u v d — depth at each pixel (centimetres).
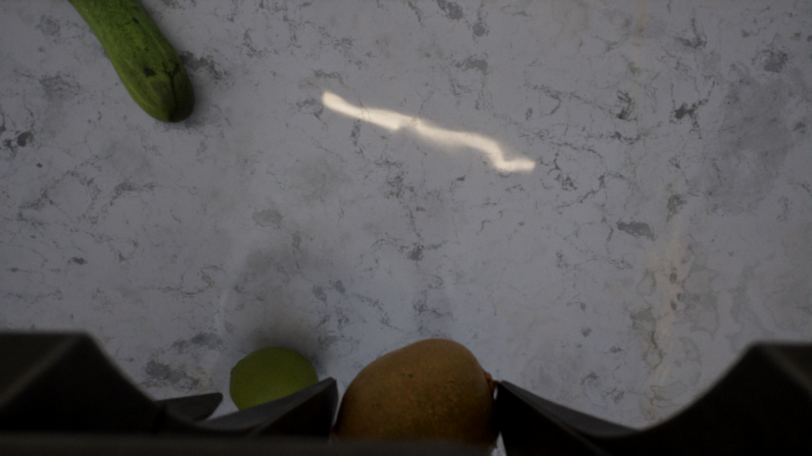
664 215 34.4
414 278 35.1
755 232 34.5
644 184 34.1
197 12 32.5
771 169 33.9
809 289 35.1
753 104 33.2
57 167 34.0
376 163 33.9
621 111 33.3
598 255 34.8
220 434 6.6
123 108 33.4
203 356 36.0
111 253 34.9
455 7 32.4
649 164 33.9
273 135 33.7
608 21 32.5
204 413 12.8
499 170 34.0
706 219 34.4
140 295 35.4
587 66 32.9
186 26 32.6
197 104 33.4
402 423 11.7
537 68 32.9
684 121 33.4
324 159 33.9
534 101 33.3
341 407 13.0
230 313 35.6
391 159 33.9
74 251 34.9
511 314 35.5
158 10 32.5
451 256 34.9
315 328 35.7
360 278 35.1
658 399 36.4
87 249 34.9
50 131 33.7
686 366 36.0
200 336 35.8
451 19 32.5
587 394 36.4
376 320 35.6
